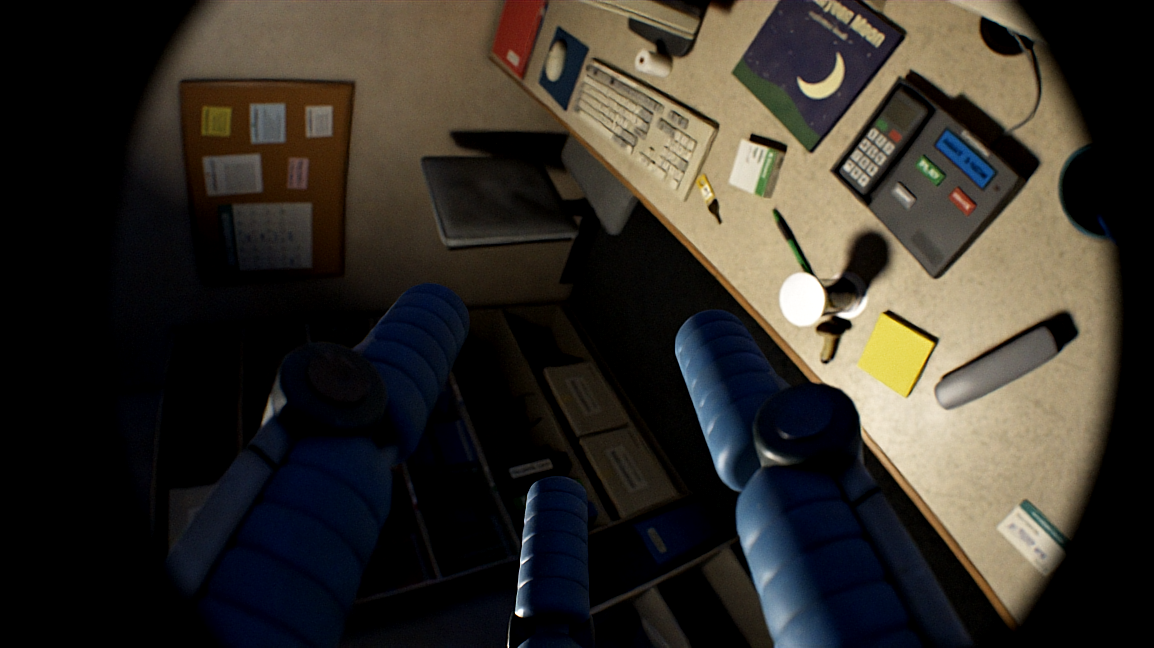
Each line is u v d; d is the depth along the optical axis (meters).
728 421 0.068
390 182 1.671
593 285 2.420
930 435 0.477
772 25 0.594
